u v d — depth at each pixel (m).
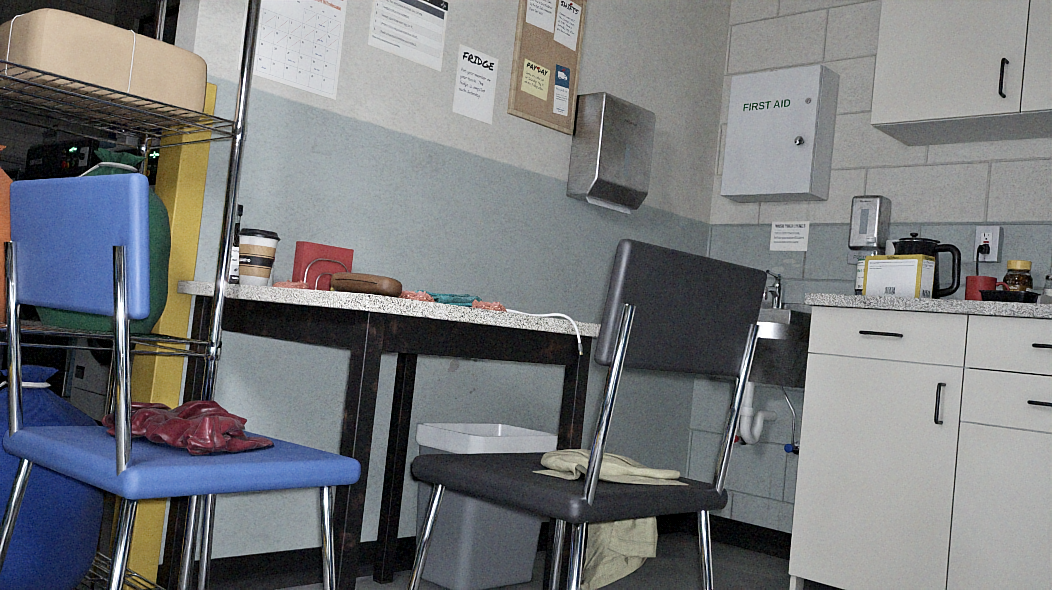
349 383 1.695
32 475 1.695
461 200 2.755
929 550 2.463
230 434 1.522
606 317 1.434
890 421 2.566
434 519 1.705
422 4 2.612
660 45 3.437
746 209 3.624
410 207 2.617
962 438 2.436
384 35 2.522
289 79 2.317
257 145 2.264
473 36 2.761
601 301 3.255
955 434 2.449
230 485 1.389
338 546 1.667
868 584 2.561
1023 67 2.697
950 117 2.820
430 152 2.660
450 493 2.520
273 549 2.347
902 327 2.570
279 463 1.463
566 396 2.125
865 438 2.608
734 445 3.553
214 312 1.843
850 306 2.656
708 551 1.700
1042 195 2.921
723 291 1.612
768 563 3.265
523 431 2.805
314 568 2.433
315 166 2.385
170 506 2.092
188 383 2.096
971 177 3.070
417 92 2.616
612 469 1.691
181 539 2.079
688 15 3.558
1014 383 2.367
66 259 1.398
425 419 2.692
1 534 1.522
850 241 3.226
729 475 3.554
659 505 1.570
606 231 3.257
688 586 2.821
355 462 1.573
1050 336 2.323
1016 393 2.361
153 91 1.817
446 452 2.539
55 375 4.753
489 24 2.806
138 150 2.147
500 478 1.554
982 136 2.992
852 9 3.414
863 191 3.313
